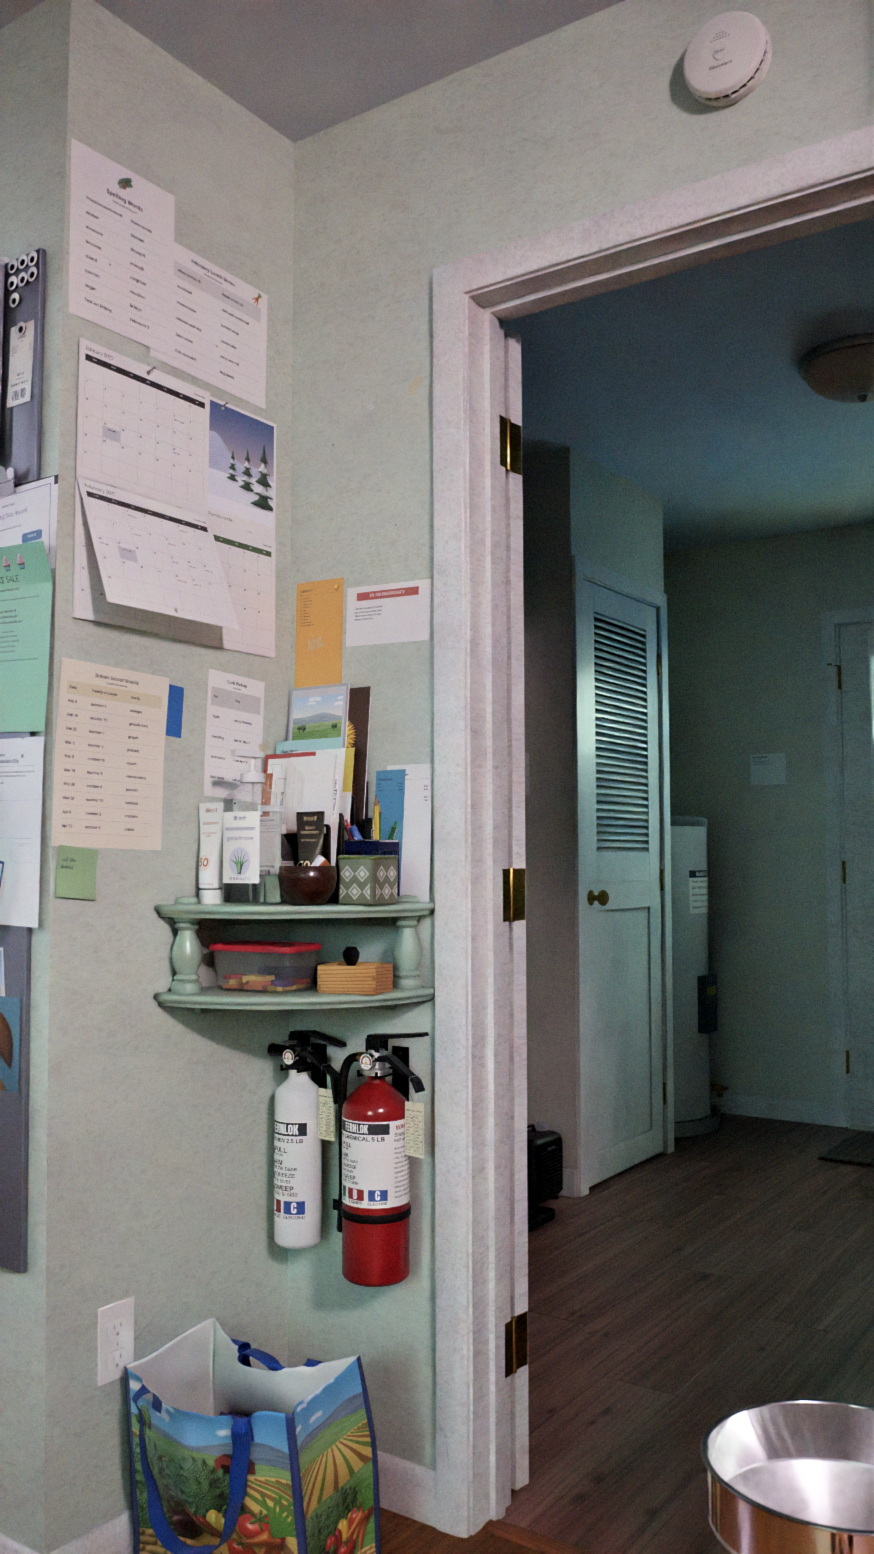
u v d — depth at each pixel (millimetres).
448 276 2063
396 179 2159
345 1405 1771
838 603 5002
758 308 3011
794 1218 3640
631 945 4303
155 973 1944
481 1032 2005
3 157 1947
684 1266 3219
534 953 4019
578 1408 2384
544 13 1944
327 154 2256
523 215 2002
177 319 2037
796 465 4231
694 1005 4822
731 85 1763
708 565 5334
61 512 1825
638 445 4028
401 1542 1911
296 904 1904
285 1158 2063
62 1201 1778
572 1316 2870
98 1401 1815
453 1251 1959
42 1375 1742
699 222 1822
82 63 1886
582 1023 3930
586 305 2998
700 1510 2001
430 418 2090
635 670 4435
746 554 5238
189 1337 1920
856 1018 4876
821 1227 3548
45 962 1781
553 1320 2845
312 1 1915
